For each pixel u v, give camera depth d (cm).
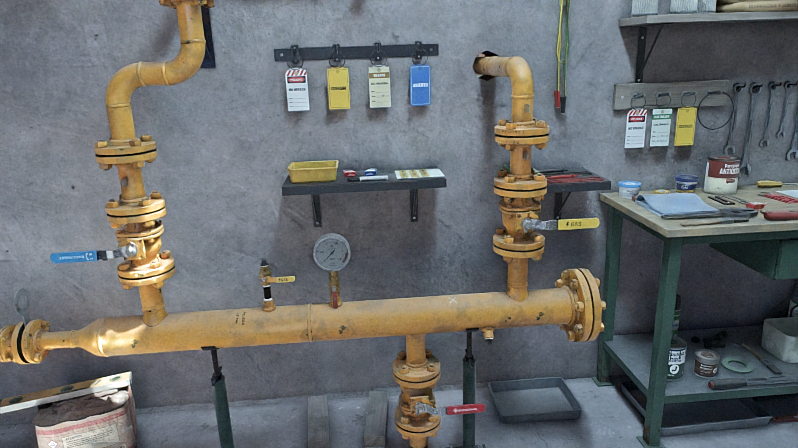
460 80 198.8
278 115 197.1
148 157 151.3
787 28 203.0
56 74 187.4
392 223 211.7
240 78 192.6
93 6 182.5
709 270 228.4
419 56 194.4
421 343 175.0
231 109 195.2
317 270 214.6
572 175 194.4
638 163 212.9
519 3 193.0
